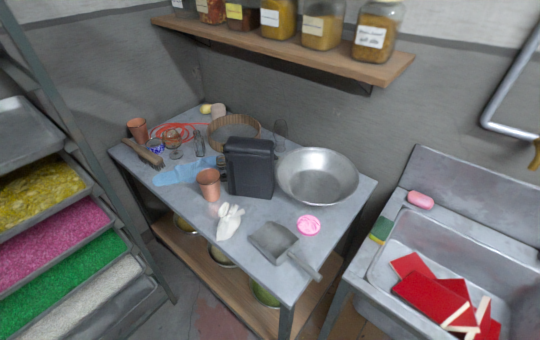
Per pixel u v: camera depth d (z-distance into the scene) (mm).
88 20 999
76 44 1000
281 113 1254
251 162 870
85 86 1081
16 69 686
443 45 714
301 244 845
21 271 815
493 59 663
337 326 1363
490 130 743
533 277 766
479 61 683
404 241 1014
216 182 921
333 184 1048
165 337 1330
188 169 1109
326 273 1404
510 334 788
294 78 1099
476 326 684
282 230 854
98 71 1096
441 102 787
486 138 759
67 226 940
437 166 878
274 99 1237
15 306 904
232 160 881
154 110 1377
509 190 776
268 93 1243
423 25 720
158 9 1180
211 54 1368
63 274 986
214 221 916
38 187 845
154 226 1640
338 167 1073
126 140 1189
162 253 1688
